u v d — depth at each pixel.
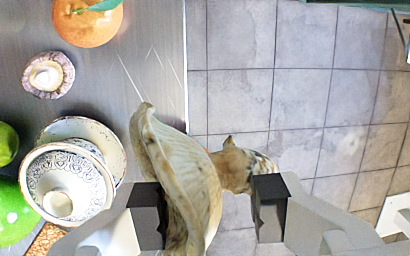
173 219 0.108
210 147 1.344
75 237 0.068
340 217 0.067
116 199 0.086
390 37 1.207
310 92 1.285
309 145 1.405
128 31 0.283
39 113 0.307
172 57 0.300
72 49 0.283
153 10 0.278
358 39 1.198
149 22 0.282
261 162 0.100
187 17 1.091
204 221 0.073
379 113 1.378
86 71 0.295
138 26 0.283
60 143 0.243
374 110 1.366
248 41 1.158
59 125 0.300
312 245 0.074
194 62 1.171
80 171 0.249
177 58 0.301
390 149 1.489
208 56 1.166
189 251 0.071
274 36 1.159
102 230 0.073
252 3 1.093
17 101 0.298
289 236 0.082
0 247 0.275
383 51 1.236
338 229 0.064
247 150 0.101
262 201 0.080
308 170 1.470
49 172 0.244
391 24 1.179
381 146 1.470
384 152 1.492
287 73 1.234
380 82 1.303
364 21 1.164
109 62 0.294
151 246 0.088
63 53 0.284
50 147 0.244
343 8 1.131
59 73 0.276
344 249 0.056
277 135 1.359
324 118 1.350
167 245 0.095
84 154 0.252
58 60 0.266
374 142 1.452
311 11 1.127
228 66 1.193
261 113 1.301
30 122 0.310
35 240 0.366
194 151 0.086
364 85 1.300
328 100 1.313
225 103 1.262
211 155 0.100
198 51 1.153
